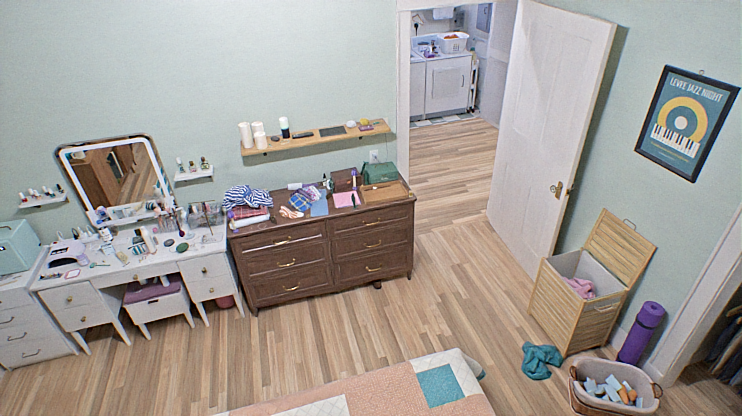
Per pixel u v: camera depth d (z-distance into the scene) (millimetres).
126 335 3029
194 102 2684
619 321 2779
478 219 4119
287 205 2981
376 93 2991
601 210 2745
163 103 2636
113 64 2442
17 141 2527
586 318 2592
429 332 3036
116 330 3195
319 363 2869
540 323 2985
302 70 2759
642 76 2262
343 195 3045
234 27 2509
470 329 3040
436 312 3185
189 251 2780
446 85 5859
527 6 2884
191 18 2422
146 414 2628
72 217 2882
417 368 2147
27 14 2207
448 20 6197
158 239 2905
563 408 2529
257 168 3060
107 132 2640
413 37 6025
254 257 2891
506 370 2756
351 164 3260
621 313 2748
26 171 2636
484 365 2794
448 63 5721
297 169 3155
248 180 3093
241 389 2738
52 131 2550
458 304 3240
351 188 3126
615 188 2594
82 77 2435
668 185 2236
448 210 4268
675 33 2041
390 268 3331
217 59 2581
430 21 6132
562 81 2640
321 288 3234
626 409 2296
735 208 1926
